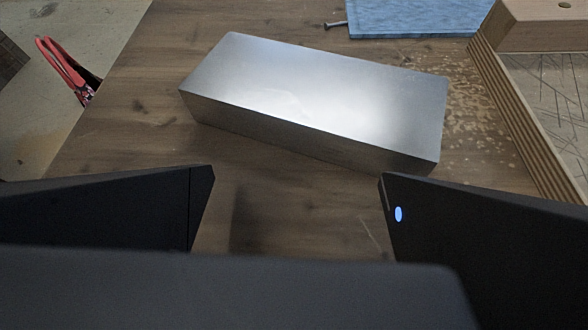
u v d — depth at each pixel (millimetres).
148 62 212
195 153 162
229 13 247
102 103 188
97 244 51
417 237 80
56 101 1345
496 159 153
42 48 789
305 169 154
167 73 204
